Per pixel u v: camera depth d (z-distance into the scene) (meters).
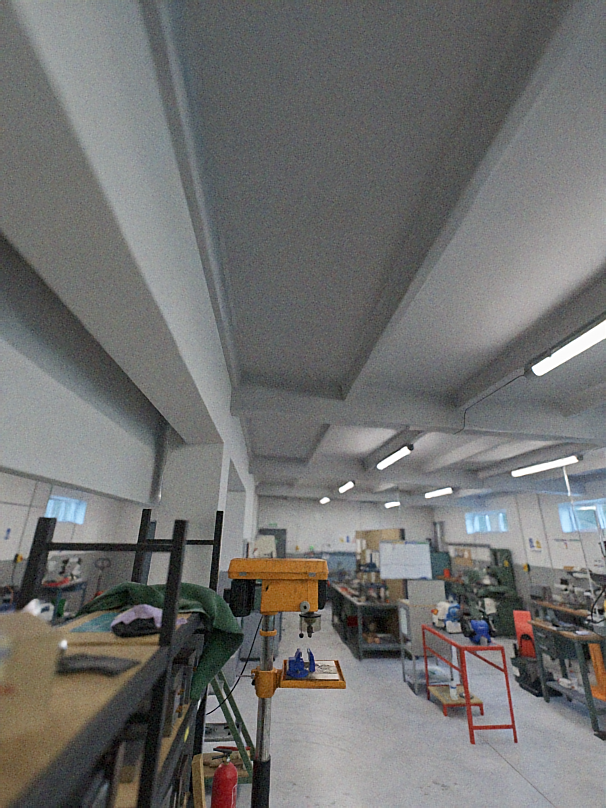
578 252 1.565
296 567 2.625
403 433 4.210
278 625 5.818
